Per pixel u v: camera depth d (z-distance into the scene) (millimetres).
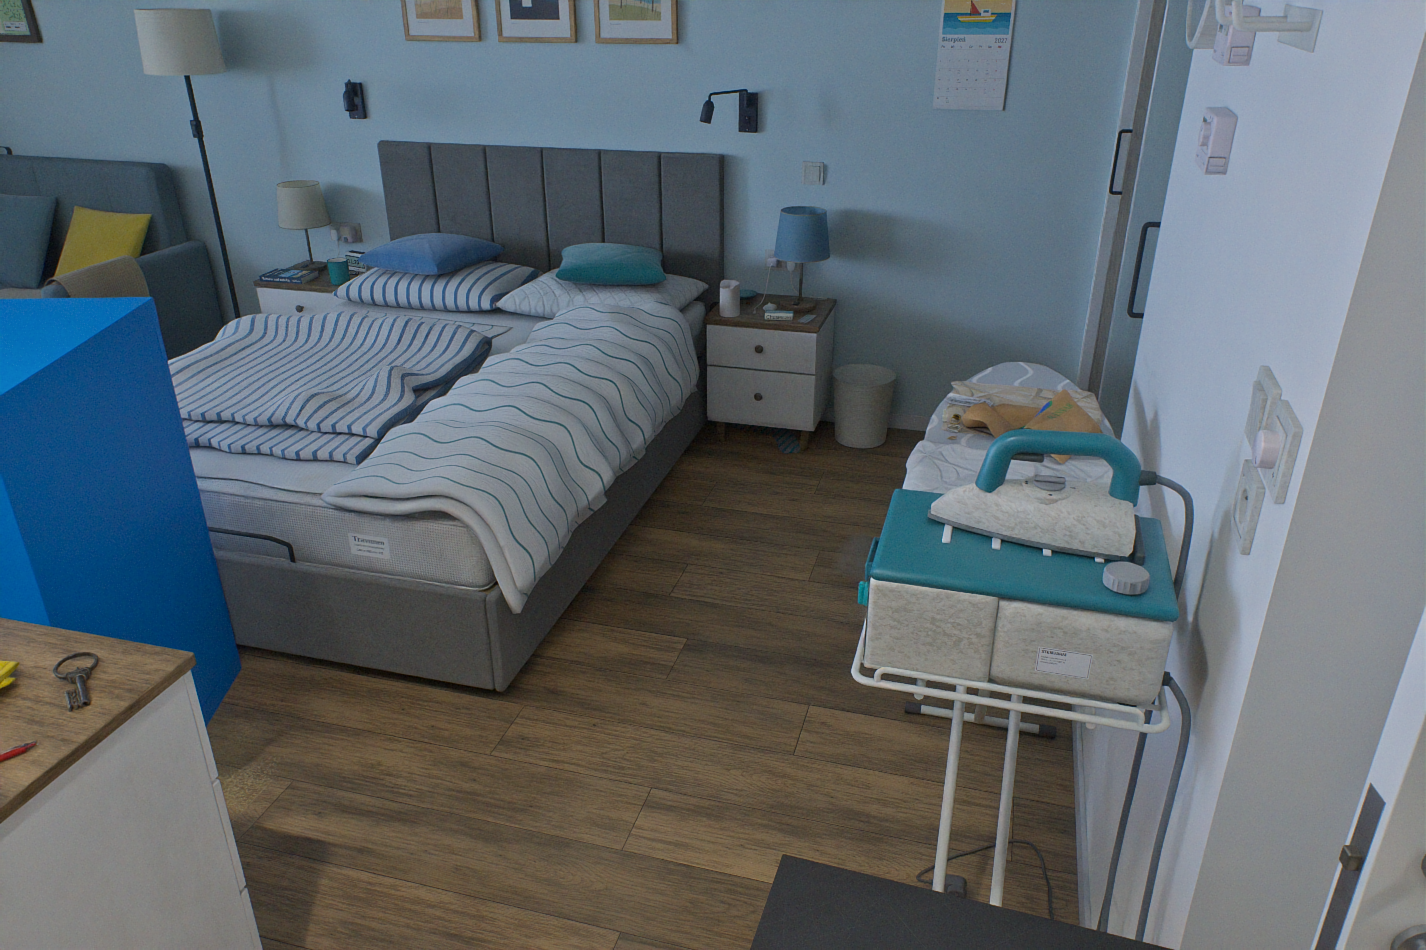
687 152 4083
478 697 2732
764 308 3979
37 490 1966
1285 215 1193
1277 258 1204
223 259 4627
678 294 3957
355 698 2734
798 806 2368
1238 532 1186
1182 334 1773
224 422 3014
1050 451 1283
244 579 2750
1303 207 1123
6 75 4819
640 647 2926
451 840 2286
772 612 3080
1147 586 1214
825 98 3857
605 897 2142
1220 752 1188
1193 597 1428
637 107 4065
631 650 2914
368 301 4109
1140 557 1263
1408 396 951
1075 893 2144
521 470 2658
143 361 2369
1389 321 930
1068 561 1280
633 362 3323
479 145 4284
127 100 4695
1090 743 2321
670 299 3882
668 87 4000
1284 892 1203
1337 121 1041
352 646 2742
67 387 2071
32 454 1953
